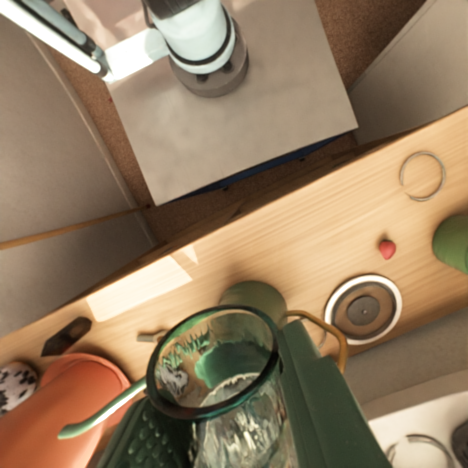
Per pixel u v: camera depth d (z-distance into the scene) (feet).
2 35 3.158
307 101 1.434
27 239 2.013
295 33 1.350
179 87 1.445
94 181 3.449
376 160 0.954
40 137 2.844
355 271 1.057
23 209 2.267
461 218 0.923
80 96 3.924
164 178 1.571
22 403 0.977
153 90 1.454
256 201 2.921
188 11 0.830
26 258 2.096
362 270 1.055
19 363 1.227
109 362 1.161
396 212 0.994
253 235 1.042
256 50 1.381
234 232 1.043
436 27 1.590
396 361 1.049
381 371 1.041
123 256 3.367
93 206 3.210
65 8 3.576
